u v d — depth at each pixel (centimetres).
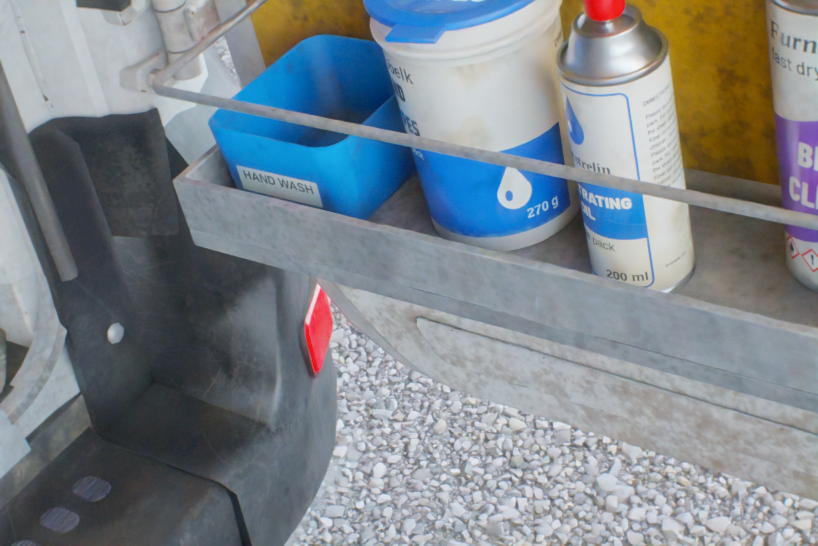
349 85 98.9
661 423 102.3
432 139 78.5
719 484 180.9
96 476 128.1
